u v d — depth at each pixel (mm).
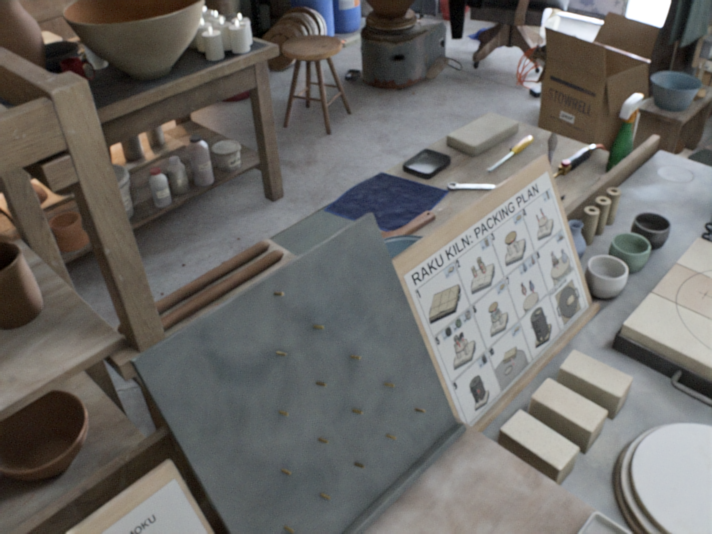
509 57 4583
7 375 882
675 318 1198
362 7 5359
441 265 1040
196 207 3174
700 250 1357
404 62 4060
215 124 3903
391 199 1788
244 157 3141
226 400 754
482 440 987
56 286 1033
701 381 1120
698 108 2820
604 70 2908
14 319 944
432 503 906
